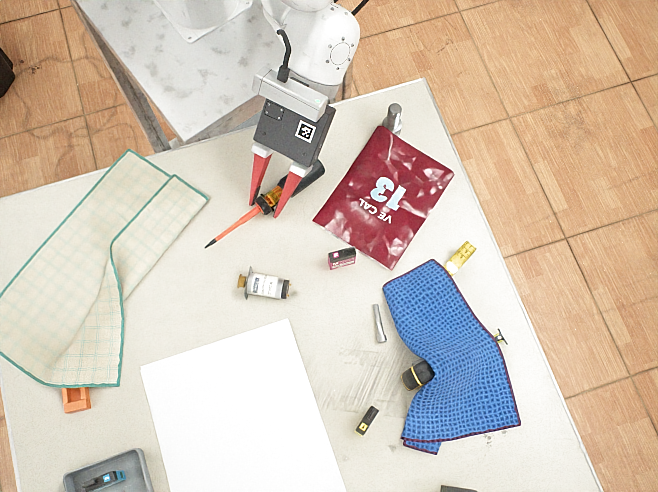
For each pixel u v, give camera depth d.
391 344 0.879
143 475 0.805
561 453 0.835
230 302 0.898
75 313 0.891
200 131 0.987
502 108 1.905
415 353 0.836
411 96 1.002
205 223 0.935
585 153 1.859
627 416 1.626
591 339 1.688
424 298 0.876
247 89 1.009
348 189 0.945
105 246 0.922
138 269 0.902
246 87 1.010
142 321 0.889
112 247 0.913
